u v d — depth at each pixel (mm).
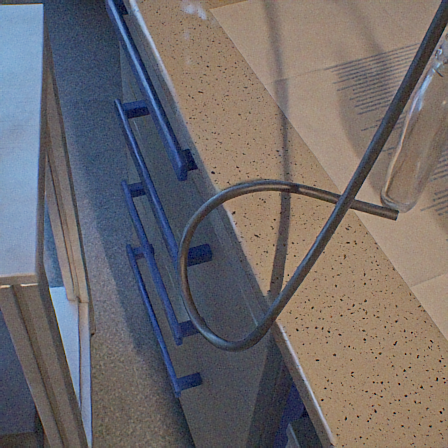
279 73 591
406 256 485
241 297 679
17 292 664
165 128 637
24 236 655
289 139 546
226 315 756
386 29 634
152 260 913
